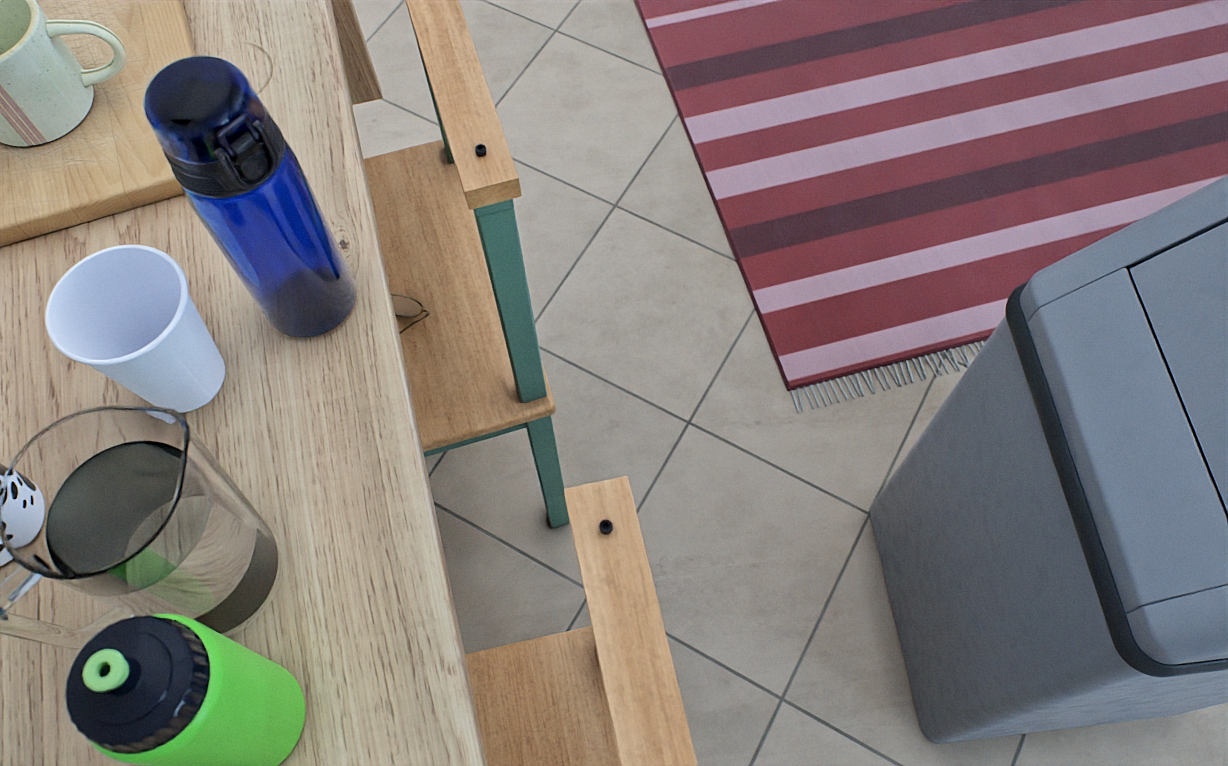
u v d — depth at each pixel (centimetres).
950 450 108.9
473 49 73.8
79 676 46.6
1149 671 75.0
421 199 115.8
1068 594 84.9
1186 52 183.8
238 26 87.5
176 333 62.8
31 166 78.1
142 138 79.2
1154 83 180.5
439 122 111.4
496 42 187.1
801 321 159.1
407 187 116.6
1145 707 111.4
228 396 71.5
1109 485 77.2
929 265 163.6
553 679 91.6
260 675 54.5
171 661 46.7
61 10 85.6
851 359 156.0
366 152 175.7
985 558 102.3
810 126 176.8
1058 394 82.9
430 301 109.7
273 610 64.6
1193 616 70.7
